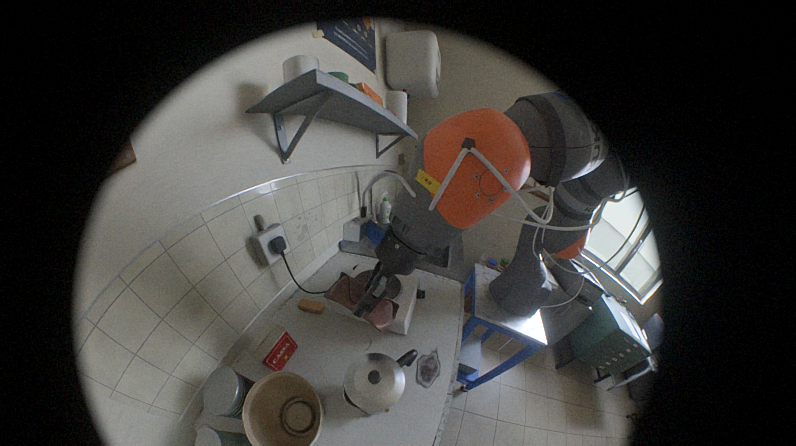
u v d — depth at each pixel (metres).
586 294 0.643
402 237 0.205
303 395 0.322
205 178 0.168
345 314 0.467
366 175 0.686
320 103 0.172
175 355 0.211
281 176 0.329
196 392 0.264
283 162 0.303
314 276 0.629
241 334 0.389
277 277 0.465
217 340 0.319
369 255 0.712
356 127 0.453
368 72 0.272
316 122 0.304
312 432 0.272
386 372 0.222
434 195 0.139
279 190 0.340
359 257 0.707
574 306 0.755
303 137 0.307
